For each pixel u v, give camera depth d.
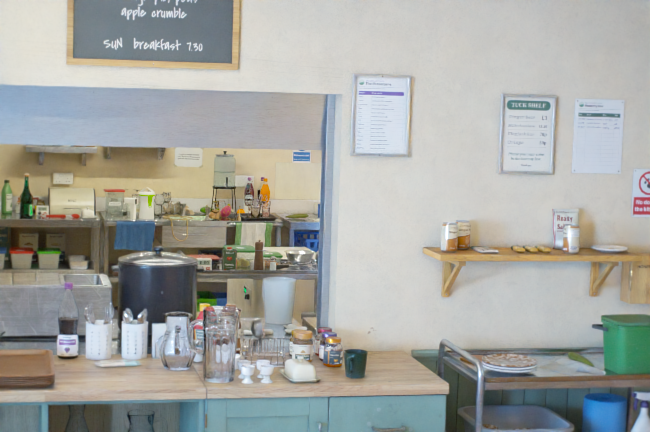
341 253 5.462
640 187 5.711
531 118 5.571
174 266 5.643
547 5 5.543
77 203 10.277
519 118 5.560
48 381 4.685
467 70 5.498
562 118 5.607
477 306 5.610
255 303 8.158
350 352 5.081
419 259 5.535
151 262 5.638
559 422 5.343
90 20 5.150
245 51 5.296
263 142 5.538
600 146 5.652
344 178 5.433
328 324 5.595
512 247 5.501
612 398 5.528
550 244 5.652
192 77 5.262
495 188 5.575
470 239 5.574
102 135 5.387
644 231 5.738
